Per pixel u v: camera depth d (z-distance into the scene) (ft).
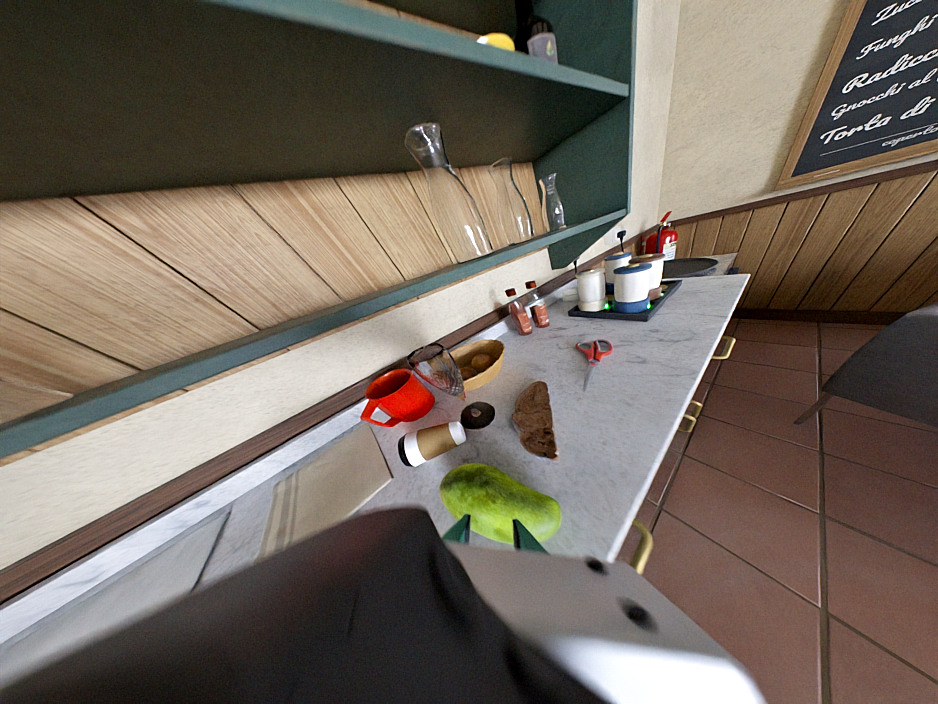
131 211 0.846
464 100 0.925
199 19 0.445
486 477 0.782
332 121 0.809
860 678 1.332
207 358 0.554
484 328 2.306
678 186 4.056
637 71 2.705
